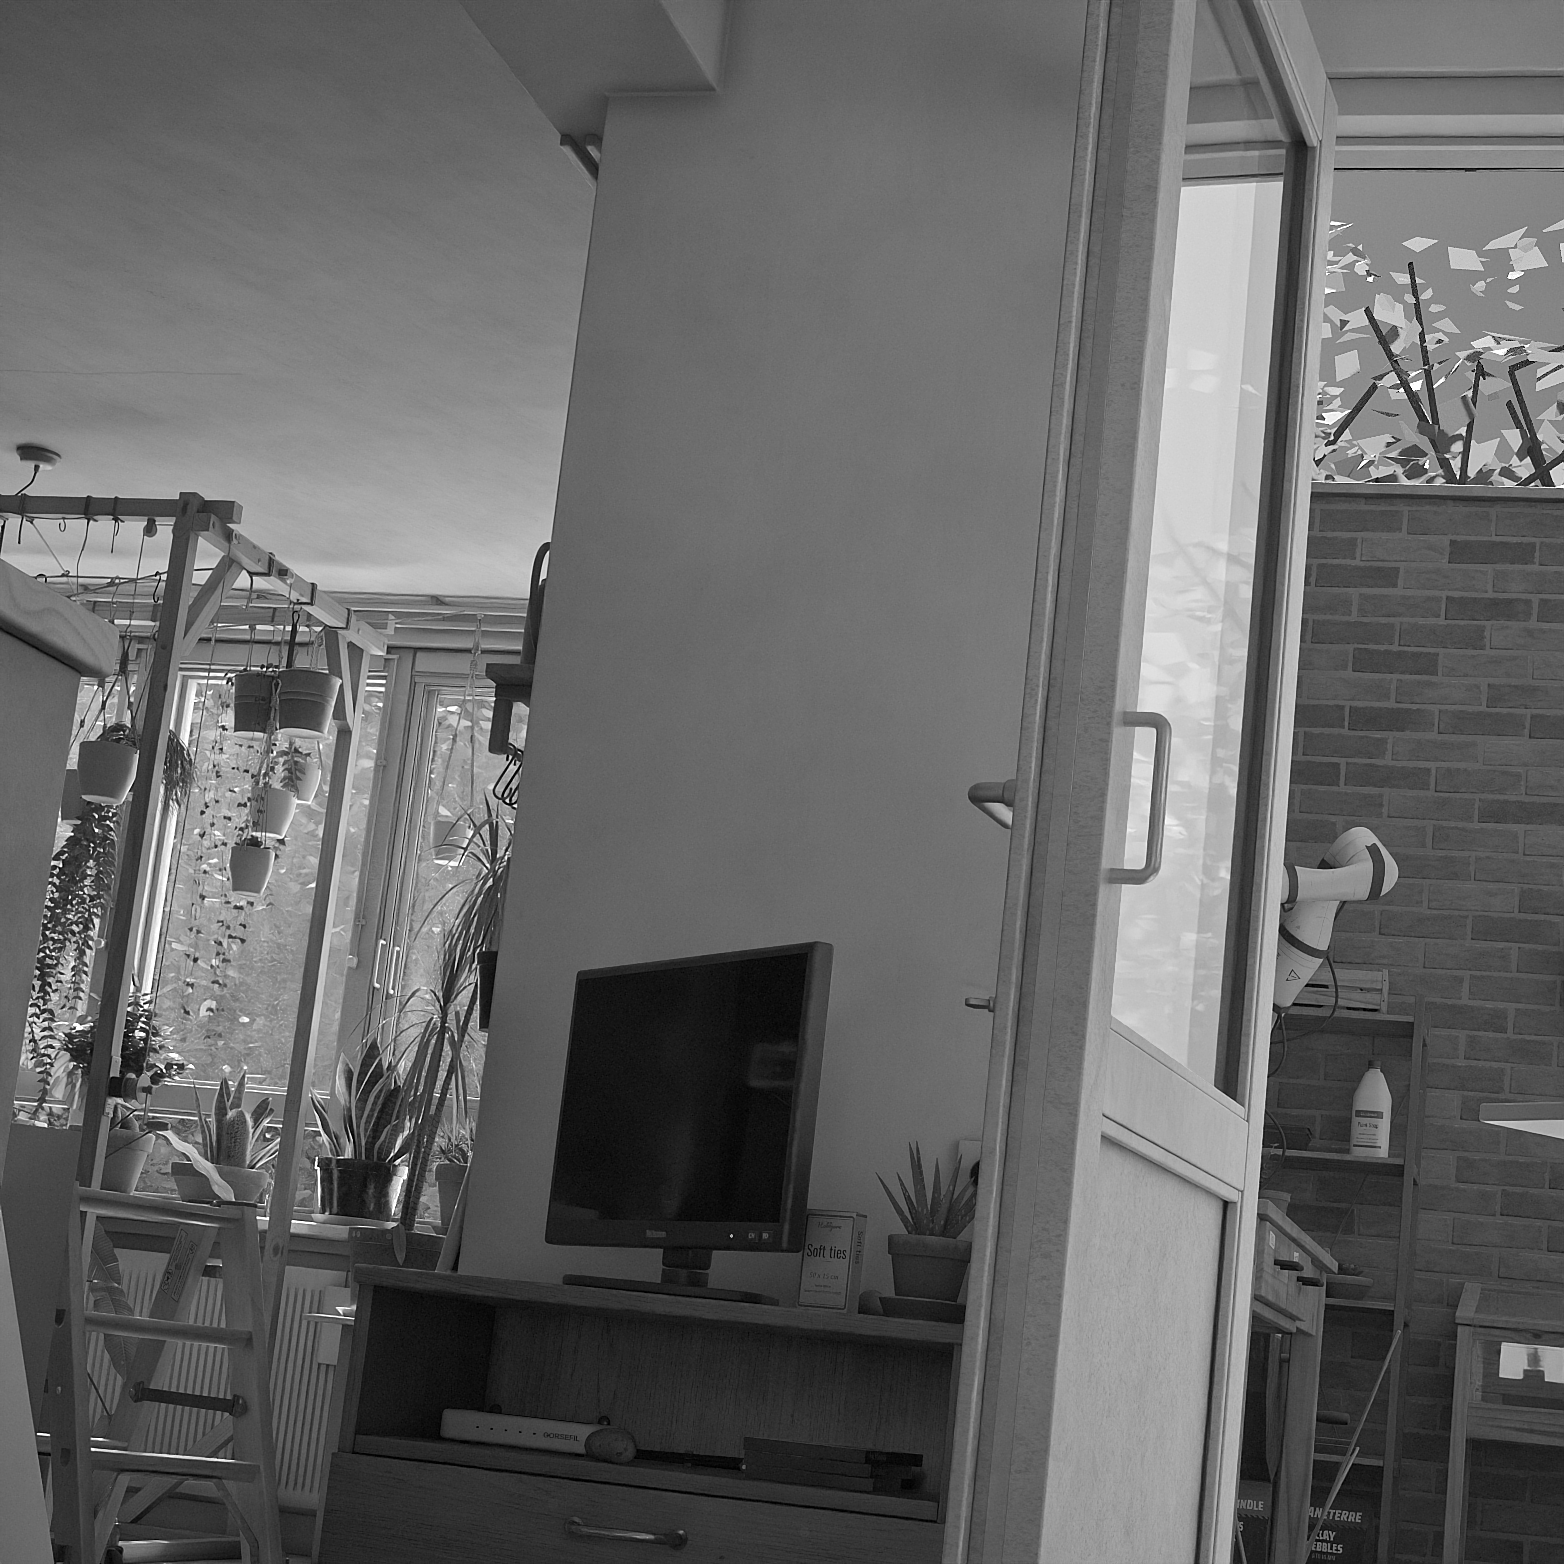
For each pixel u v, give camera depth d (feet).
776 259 12.248
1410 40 11.772
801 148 12.333
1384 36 11.803
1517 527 25.043
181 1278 19.142
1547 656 24.740
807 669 11.814
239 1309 18.594
